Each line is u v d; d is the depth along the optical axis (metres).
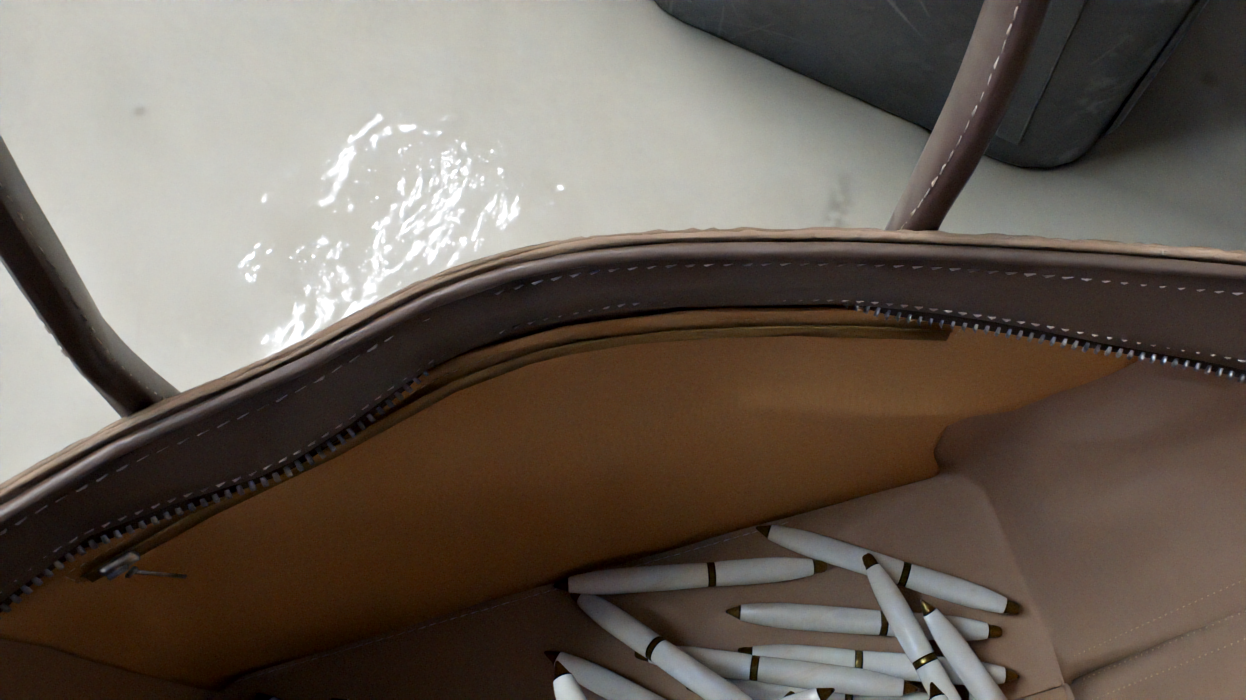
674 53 0.575
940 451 0.460
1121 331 0.294
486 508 0.393
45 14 0.573
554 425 0.359
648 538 0.462
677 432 0.382
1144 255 0.272
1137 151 0.561
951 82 0.519
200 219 0.533
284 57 0.567
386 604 0.435
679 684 0.460
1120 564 0.426
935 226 0.271
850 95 0.569
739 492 0.447
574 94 0.564
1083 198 0.551
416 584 0.427
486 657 0.461
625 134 0.556
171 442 0.256
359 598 0.419
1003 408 0.381
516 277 0.265
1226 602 0.394
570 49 0.574
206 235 0.530
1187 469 0.381
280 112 0.555
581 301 0.286
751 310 0.308
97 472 0.252
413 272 0.526
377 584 0.414
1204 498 0.383
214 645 0.398
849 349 0.336
